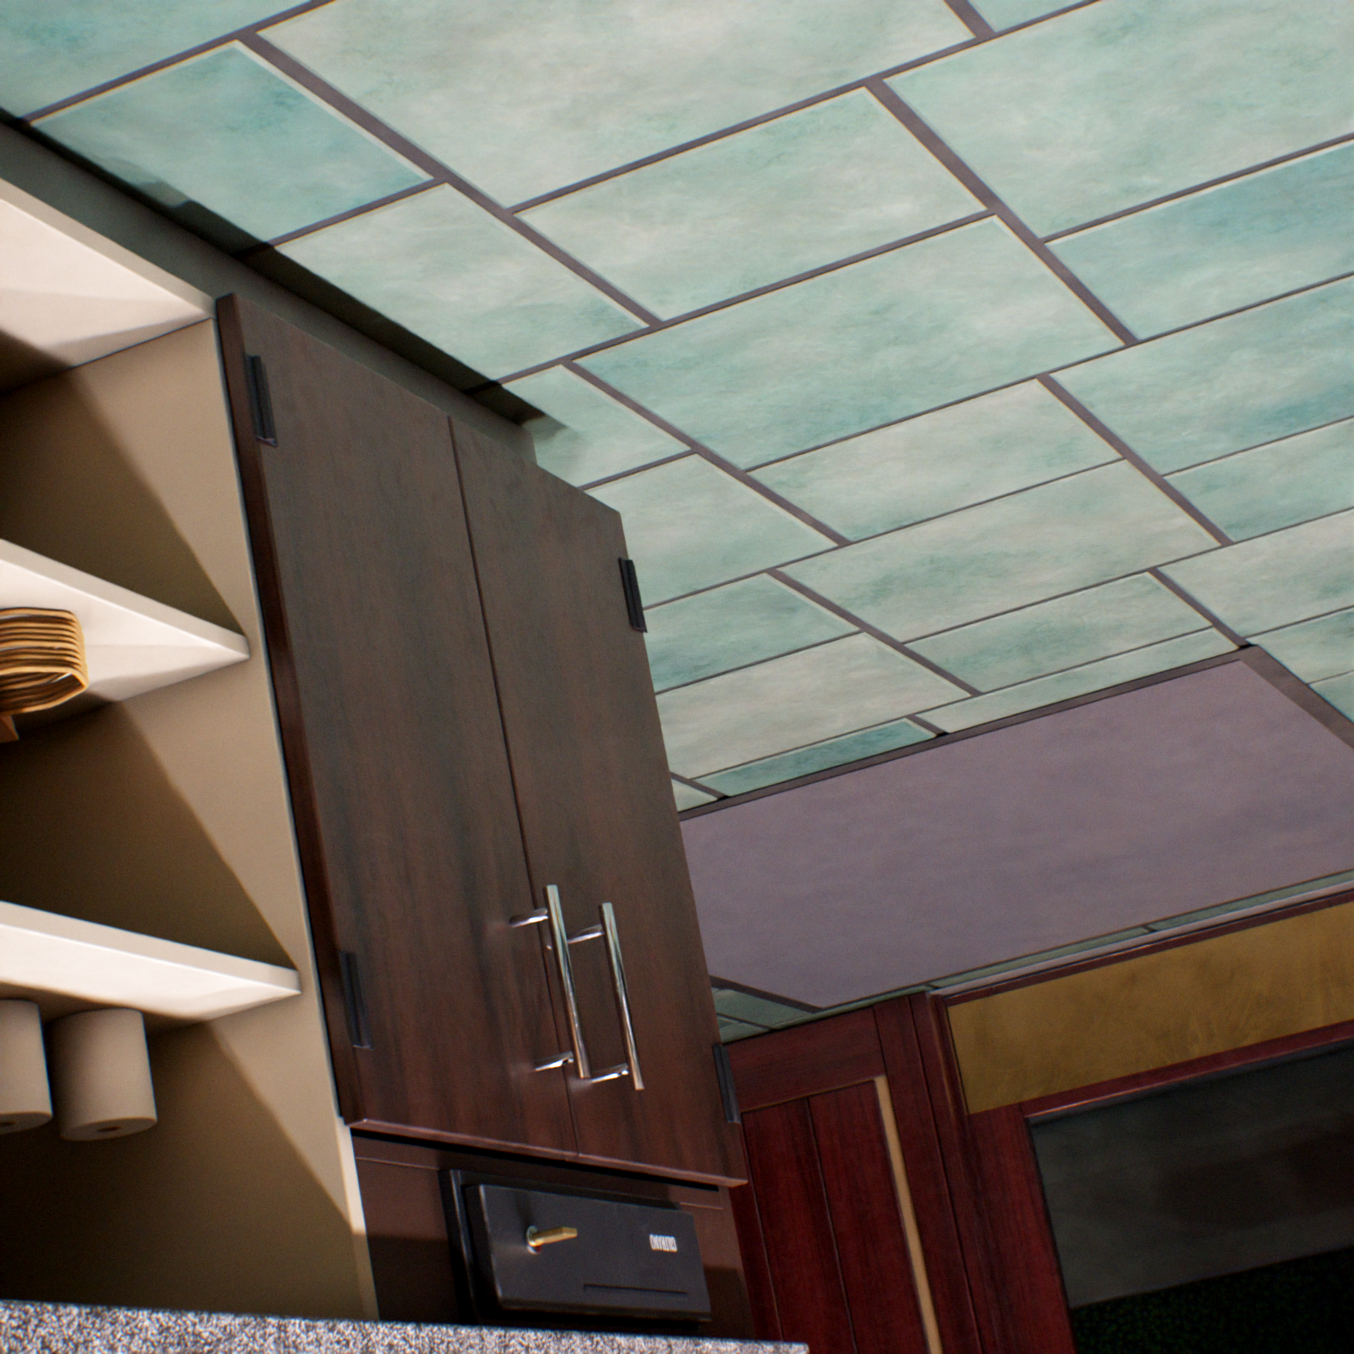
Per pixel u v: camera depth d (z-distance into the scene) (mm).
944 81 2672
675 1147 2866
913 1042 6287
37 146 2491
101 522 2563
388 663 2620
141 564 2540
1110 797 5075
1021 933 5935
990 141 2794
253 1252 2381
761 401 3266
